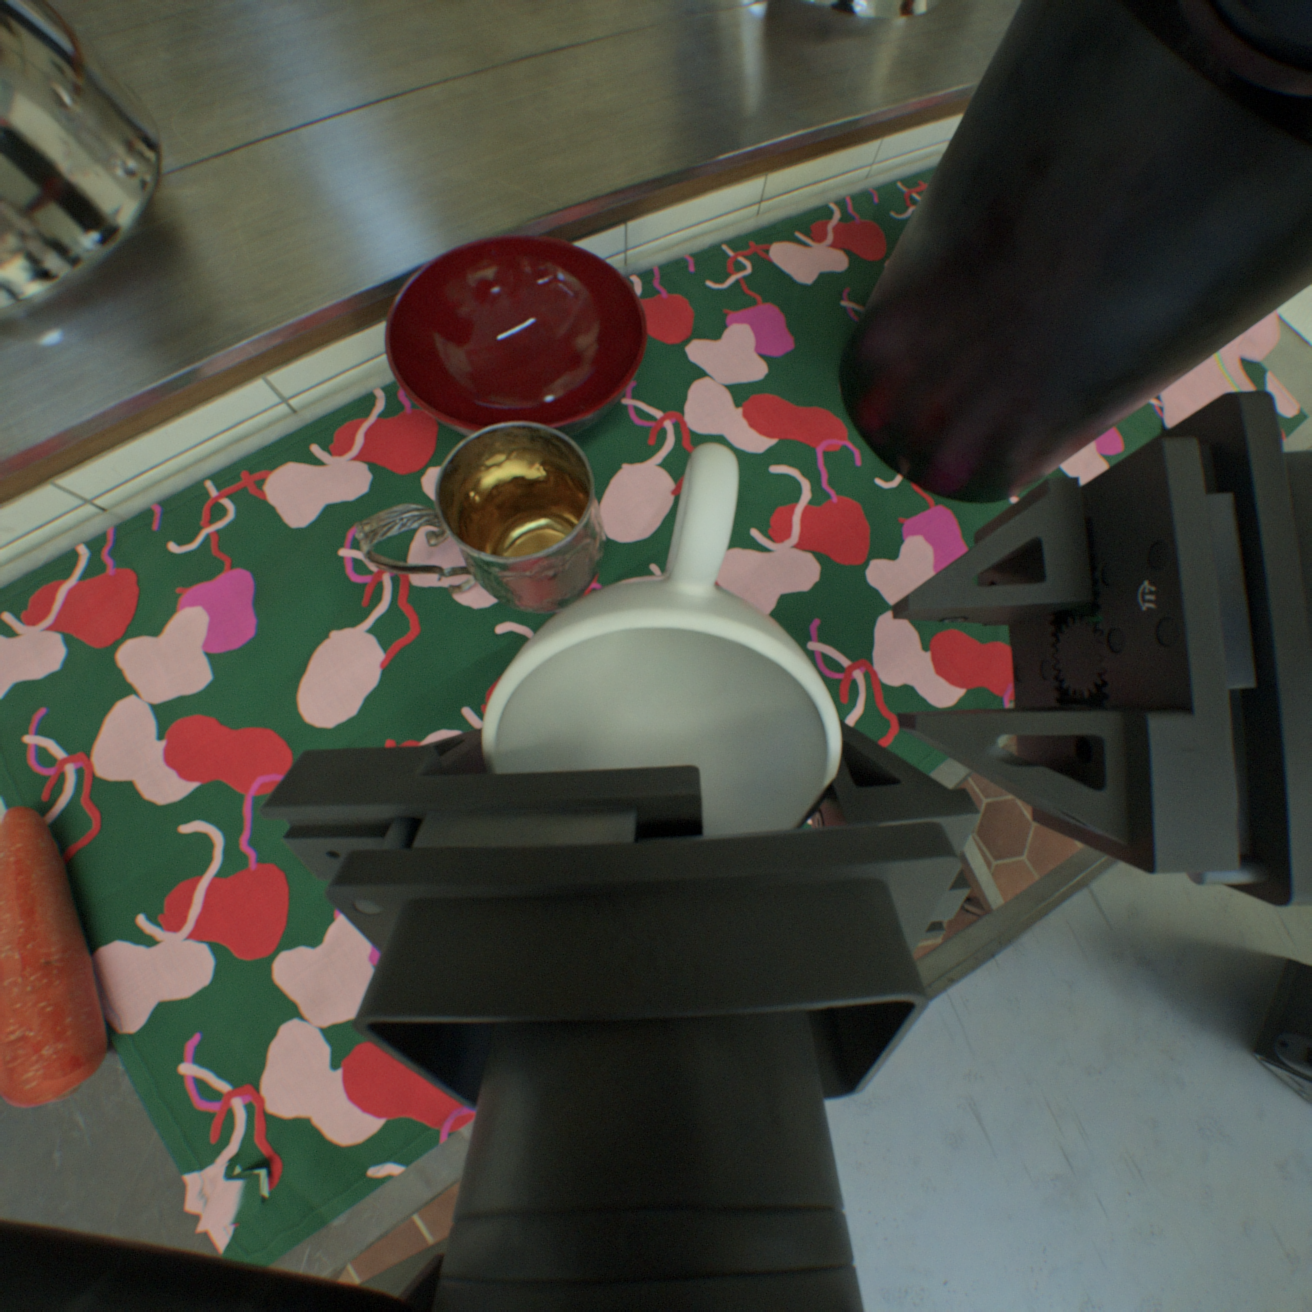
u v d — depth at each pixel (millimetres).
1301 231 165
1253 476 87
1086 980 369
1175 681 91
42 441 248
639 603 100
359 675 300
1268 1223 343
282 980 259
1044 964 368
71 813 262
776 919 73
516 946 71
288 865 272
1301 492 89
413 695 301
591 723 163
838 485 367
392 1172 245
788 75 384
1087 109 170
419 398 275
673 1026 64
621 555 336
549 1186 51
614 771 94
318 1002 259
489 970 68
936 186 250
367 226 301
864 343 340
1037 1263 320
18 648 277
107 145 263
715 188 389
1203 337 216
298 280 286
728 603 107
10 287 255
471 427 267
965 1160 331
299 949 263
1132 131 164
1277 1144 357
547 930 73
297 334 289
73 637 283
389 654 305
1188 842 85
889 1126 331
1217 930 391
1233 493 91
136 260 277
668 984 66
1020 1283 316
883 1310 304
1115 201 181
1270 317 462
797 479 364
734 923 73
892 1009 75
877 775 127
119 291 271
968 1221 322
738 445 365
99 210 267
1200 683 86
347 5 347
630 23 377
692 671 169
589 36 368
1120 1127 347
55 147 242
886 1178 323
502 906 76
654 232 394
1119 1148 344
